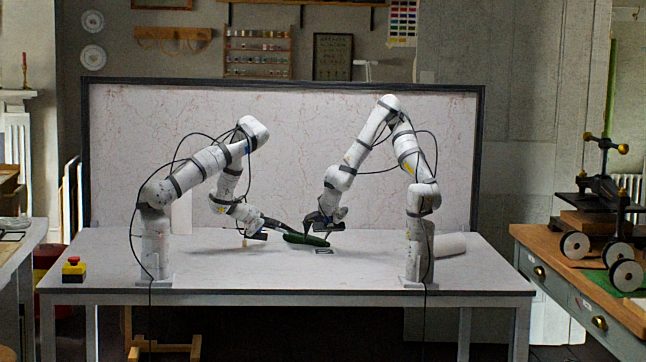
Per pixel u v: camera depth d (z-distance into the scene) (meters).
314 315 5.405
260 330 5.122
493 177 4.842
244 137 3.257
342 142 3.935
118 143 3.868
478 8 4.704
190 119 3.872
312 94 3.890
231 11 6.869
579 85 4.761
